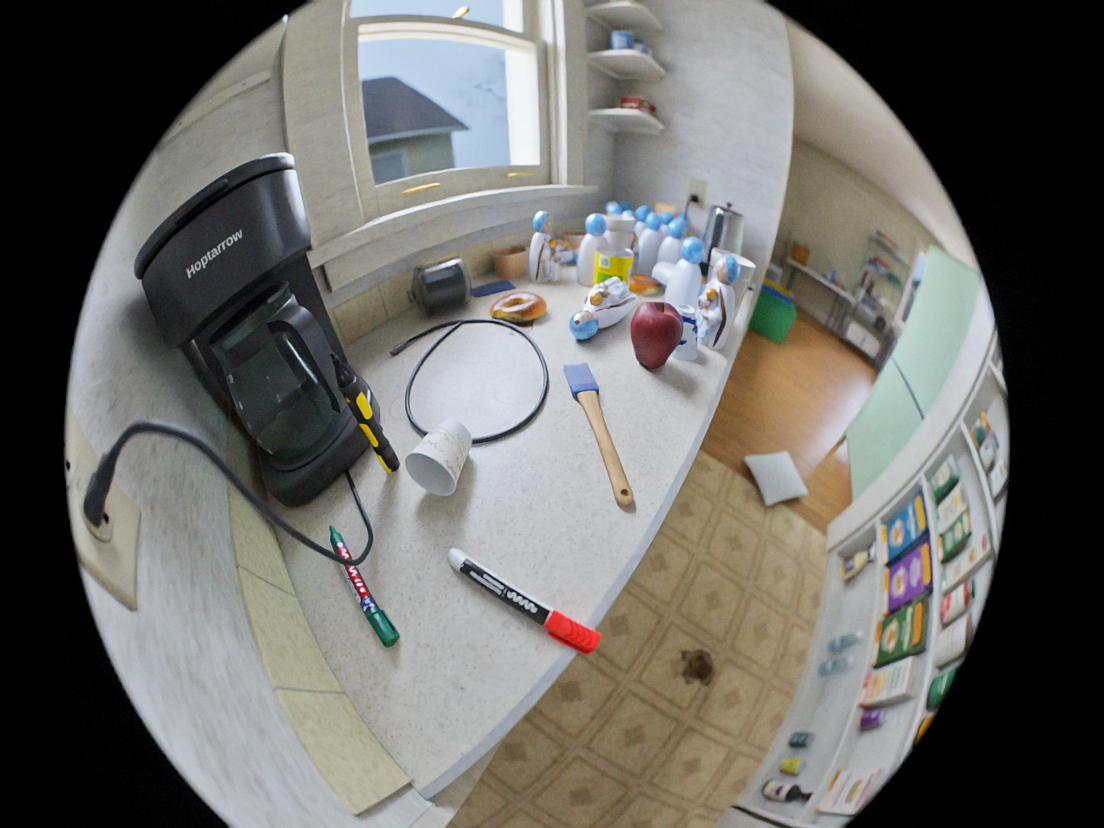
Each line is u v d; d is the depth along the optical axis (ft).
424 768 0.396
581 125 1.847
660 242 2.111
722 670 2.507
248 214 0.309
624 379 1.253
